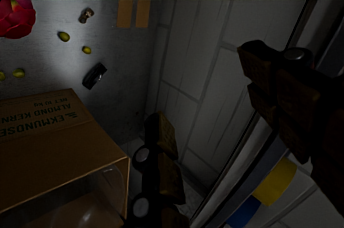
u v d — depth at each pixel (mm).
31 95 373
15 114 301
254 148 189
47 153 245
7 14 198
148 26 532
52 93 404
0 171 194
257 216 513
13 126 274
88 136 307
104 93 553
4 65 303
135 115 727
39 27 317
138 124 775
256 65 69
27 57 329
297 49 56
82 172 232
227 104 487
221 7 407
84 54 431
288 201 422
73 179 217
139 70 612
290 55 56
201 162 633
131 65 573
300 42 127
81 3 352
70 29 368
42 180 201
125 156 282
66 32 365
